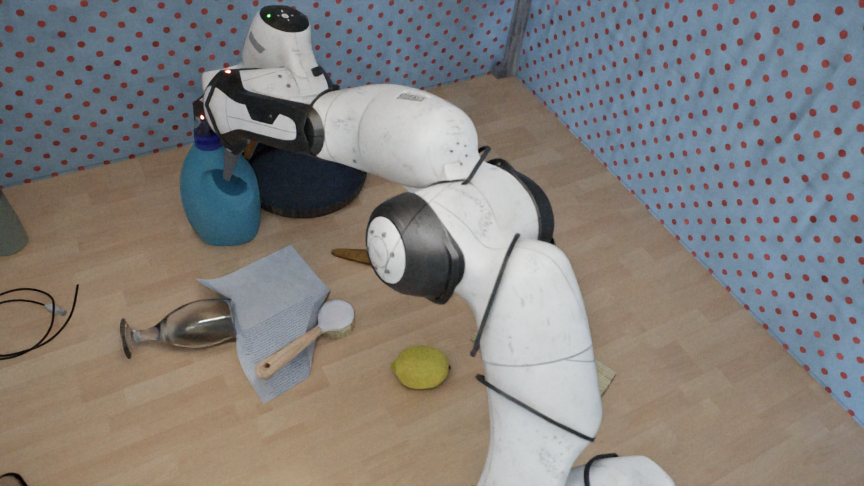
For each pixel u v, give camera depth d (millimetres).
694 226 1399
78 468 1003
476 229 653
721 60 1218
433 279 636
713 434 1147
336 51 1518
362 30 1512
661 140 1409
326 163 1506
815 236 1155
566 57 1604
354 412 1108
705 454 1120
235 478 1016
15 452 1010
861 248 1087
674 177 1408
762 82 1157
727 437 1145
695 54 1265
